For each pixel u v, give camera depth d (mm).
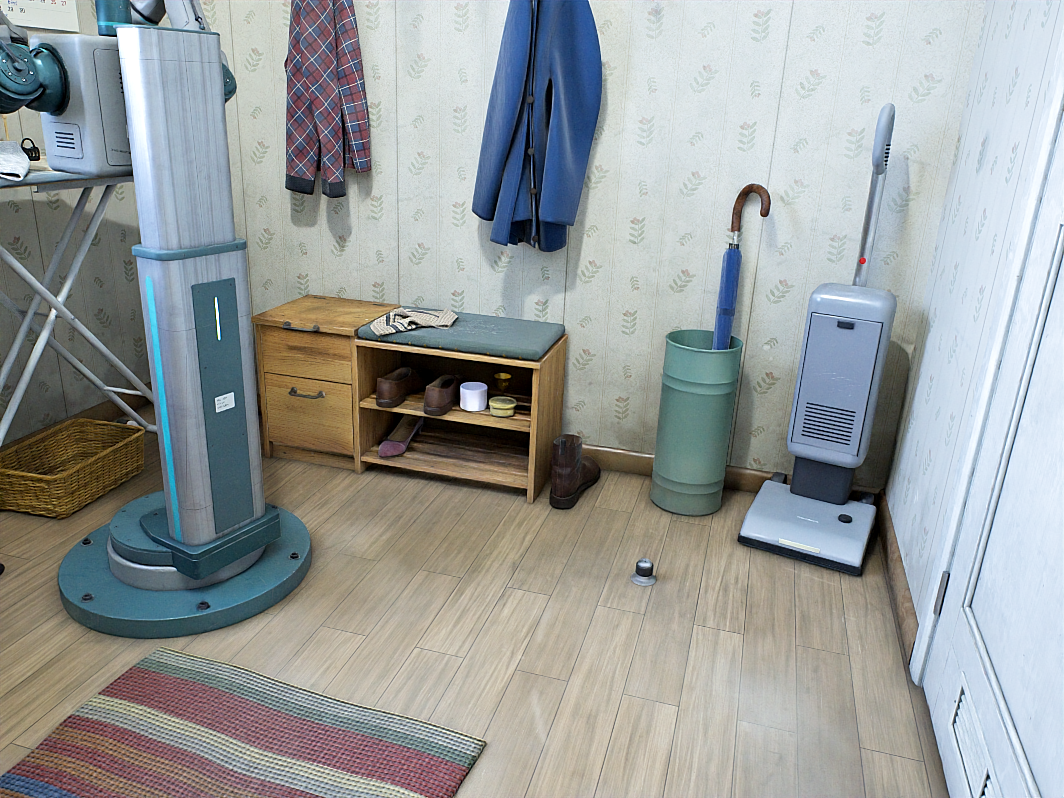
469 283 2497
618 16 2146
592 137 2220
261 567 1868
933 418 1859
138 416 2611
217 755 1396
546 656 1689
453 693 1573
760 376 2342
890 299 1991
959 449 1605
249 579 1820
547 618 1812
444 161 2398
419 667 1639
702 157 2199
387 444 2450
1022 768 1095
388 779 1360
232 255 1641
